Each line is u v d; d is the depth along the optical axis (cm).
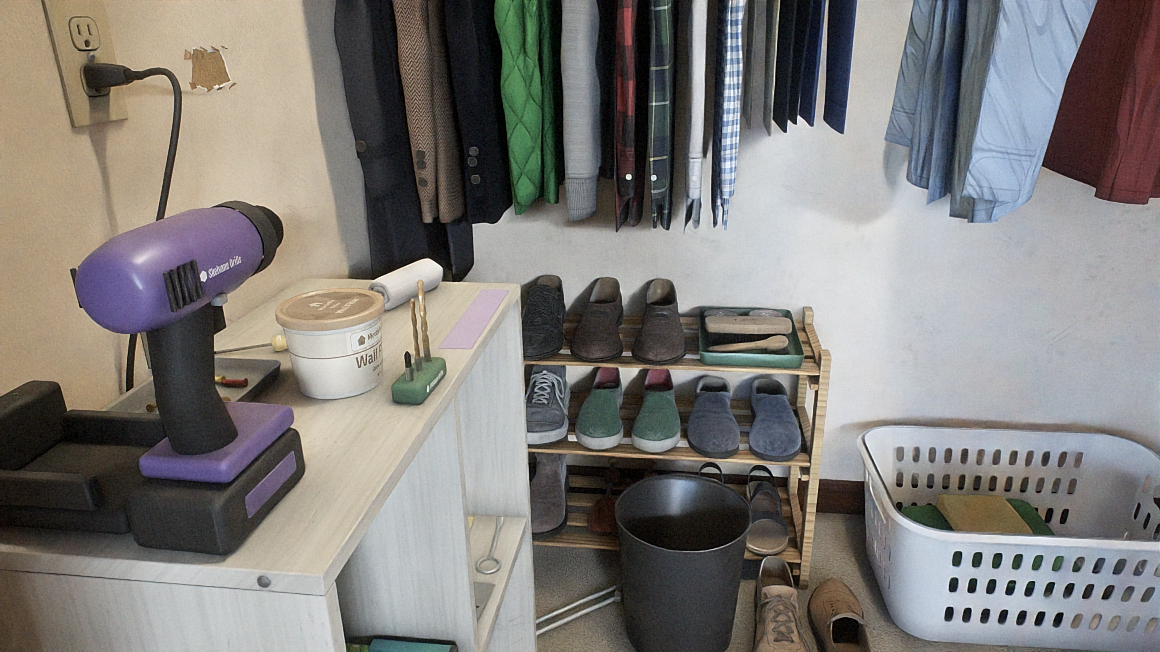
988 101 96.2
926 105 134.8
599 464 188.4
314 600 50.3
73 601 53.2
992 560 145.7
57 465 58.3
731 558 132.2
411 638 89.1
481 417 111.2
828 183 157.8
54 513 53.1
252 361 78.1
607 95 137.1
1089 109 116.2
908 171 141.7
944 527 157.2
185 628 52.7
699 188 110.8
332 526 54.3
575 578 163.3
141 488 51.2
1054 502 168.0
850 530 177.0
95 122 71.3
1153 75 99.1
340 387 72.4
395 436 66.1
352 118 113.3
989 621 141.5
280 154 104.6
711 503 149.0
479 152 114.5
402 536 84.1
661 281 167.2
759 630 142.5
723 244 165.1
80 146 70.4
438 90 113.6
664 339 147.1
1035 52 95.9
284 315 70.8
